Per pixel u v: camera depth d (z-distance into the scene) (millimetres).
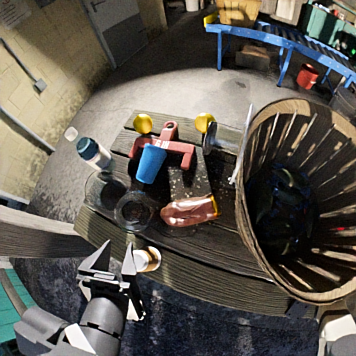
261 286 334
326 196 340
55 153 1335
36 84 828
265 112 229
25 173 1077
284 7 1250
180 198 440
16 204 1108
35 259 965
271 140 326
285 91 1261
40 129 1117
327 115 230
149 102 1356
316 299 123
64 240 545
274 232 345
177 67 1532
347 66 697
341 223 265
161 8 1694
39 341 52
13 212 346
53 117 1219
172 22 2408
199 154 478
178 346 676
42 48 688
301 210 377
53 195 1160
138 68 1639
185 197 440
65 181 1188
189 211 368
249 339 641
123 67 1720
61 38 796
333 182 309
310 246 332
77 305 812
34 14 375
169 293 826
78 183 1159
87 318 115
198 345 669
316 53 749
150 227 423
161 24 1980
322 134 274
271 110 236
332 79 1336
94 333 98
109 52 1447
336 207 297
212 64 1495
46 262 950
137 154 505
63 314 776
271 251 330
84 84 1412
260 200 362
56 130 1322
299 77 1224
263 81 1330
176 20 2463
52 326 82
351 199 247
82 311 794
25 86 750
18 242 312
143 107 1342
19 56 530
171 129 505
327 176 324
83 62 1226
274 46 1660
